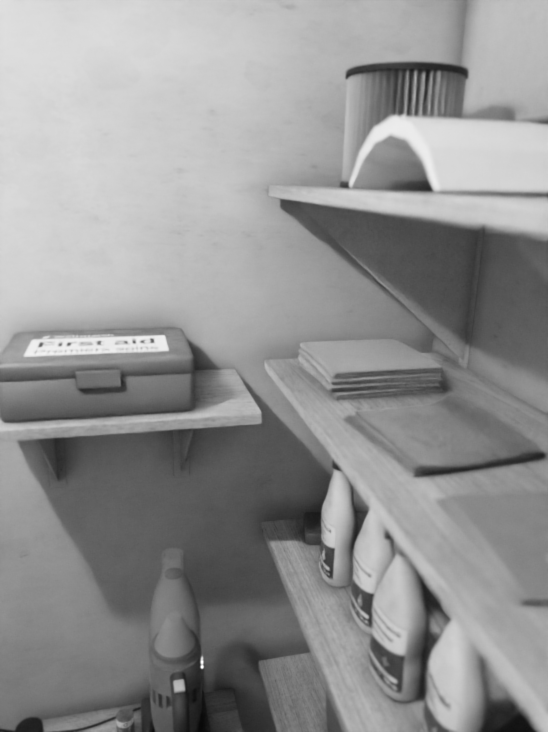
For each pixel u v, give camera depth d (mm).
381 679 813
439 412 849
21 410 851
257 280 1092
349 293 1139
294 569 1067
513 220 392
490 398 943
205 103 988
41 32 908
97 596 1198
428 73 829
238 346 1119
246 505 1217
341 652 882
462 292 1057
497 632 450
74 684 1243
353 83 882
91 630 1216
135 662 1262
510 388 970
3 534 1117
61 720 1247
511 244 951
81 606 1196
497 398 943
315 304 1130
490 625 457
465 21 1046
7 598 1155
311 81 1016
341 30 1005
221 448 1169
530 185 584
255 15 968
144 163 993
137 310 1058
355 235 983
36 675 1216
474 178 574
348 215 971
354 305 1148
